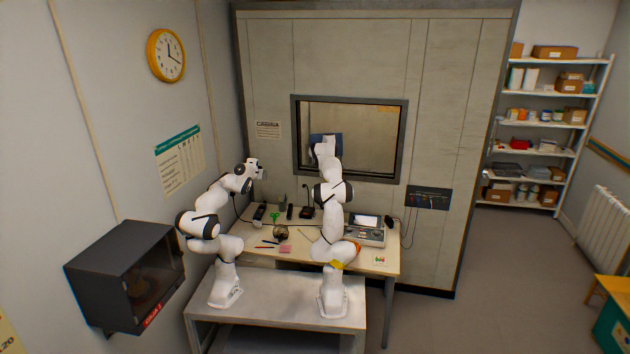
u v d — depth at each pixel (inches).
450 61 79.26
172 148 69.96
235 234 92.78
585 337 95.62
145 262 50.37
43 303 45.62
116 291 47.40
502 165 155.95
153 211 65.98
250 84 92.84
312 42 84.39
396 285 111.12
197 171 80.07
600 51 129.20
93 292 48.75
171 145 69.55
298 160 99.97
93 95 50.40
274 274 82.30
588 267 121.91
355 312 71.73
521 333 96.89
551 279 116.48
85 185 50.41
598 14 124.55
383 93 85.84
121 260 48.78
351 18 80.70
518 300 108.02
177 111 70.64
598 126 127.88
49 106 44.05
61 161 46.35
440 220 97.55
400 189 96.20
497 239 137.20
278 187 105.22
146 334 67.18
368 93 86.68
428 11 75.96
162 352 72.92
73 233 49.15
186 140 74.58
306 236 91.35
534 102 141.79
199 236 59.48
